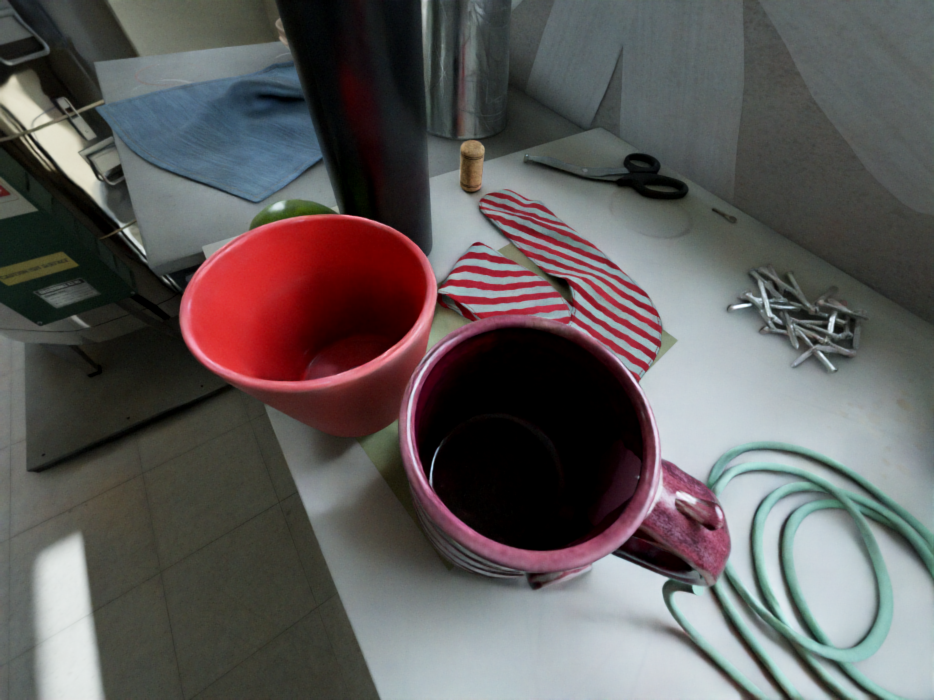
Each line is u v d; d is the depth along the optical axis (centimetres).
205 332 14.5
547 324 13.9
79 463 102.6
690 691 15.9
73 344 96.8
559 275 29.4
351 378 12.9
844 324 28.4
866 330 29.5
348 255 19.6
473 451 20.6
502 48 40.2
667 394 24.6
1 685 76.5
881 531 20.4
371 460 20.6
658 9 36.7
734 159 37.1
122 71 49.9
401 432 11.0
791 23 29.5
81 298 80.0
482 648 16.2
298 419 16.9
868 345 28.6
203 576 89.7
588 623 17.0
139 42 142.2
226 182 36.6
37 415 105.1
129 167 37.3
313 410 14.6
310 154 40.8
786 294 31.4
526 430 21.5
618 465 12.7
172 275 31.6
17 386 114.2
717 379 25.6
